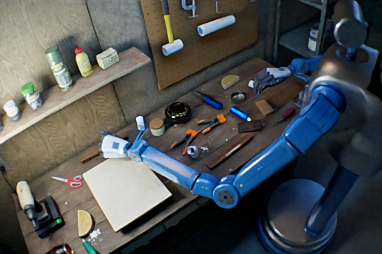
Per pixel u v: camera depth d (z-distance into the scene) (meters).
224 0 1.517
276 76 1.424
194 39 1.560
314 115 0.867
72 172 1.458
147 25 1.331
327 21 2.085
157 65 1.513
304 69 1.467
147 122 1.660
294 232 1.663
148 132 1.604
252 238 1.951
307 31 2.068
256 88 1.470
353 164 0.984
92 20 1.173
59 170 1.476
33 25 1.019
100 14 1.179
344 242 1.793
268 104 1.611
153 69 1.546
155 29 1.372
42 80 1.184
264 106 1.603
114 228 1.144
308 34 2.034
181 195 1.299
